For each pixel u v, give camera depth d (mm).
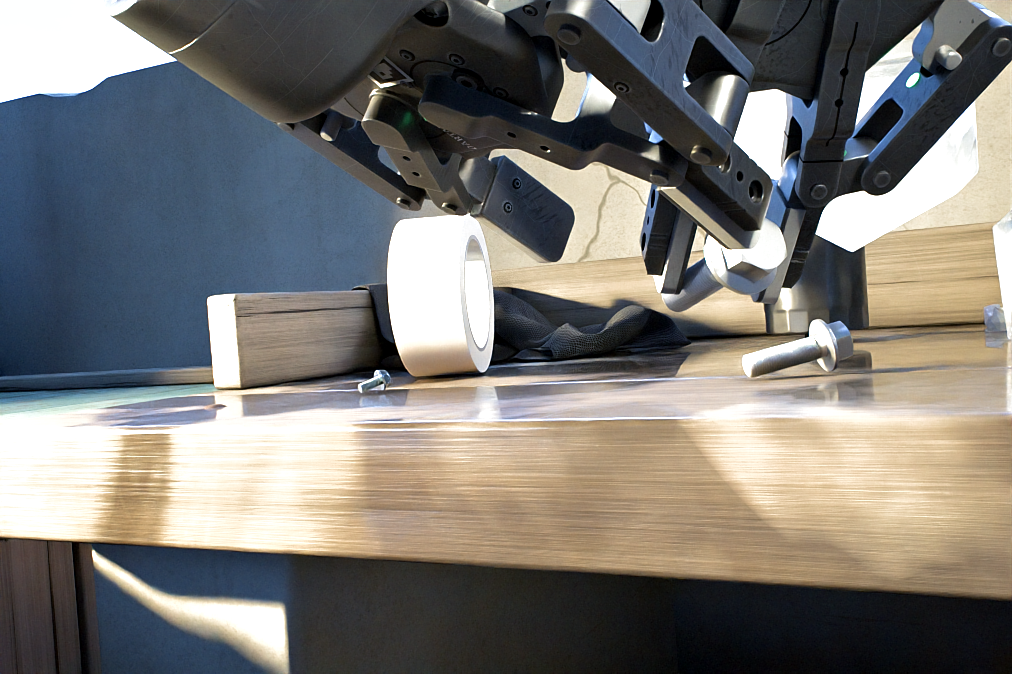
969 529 312
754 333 977
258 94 224
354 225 1289
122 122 1469
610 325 801
